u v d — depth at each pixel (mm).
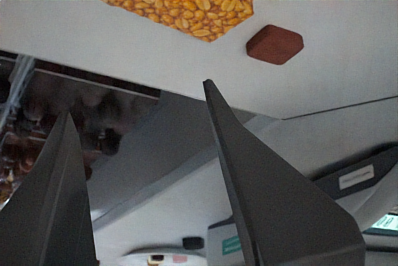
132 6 291
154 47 355
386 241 564
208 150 566
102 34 340
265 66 377
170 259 1041
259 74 388
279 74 388
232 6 290
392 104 430
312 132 483
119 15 321
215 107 147
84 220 157
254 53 344
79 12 317
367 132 484
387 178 479
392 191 470
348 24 327
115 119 640
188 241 870
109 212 805
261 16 322
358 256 98
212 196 662
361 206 502
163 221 776
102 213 833
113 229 826
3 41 343
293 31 336
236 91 412
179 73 387
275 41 331
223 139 134
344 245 98
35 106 621
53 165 141
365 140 501
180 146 629
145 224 794
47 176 137
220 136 136
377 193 487
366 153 533
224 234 707
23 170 797
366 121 461
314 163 558
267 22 328
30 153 766
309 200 110
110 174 834
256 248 106
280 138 496
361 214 500
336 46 351
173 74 388
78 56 364
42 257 120
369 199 495
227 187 152
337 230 101
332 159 547
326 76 389
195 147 594
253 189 117
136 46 354
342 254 98
